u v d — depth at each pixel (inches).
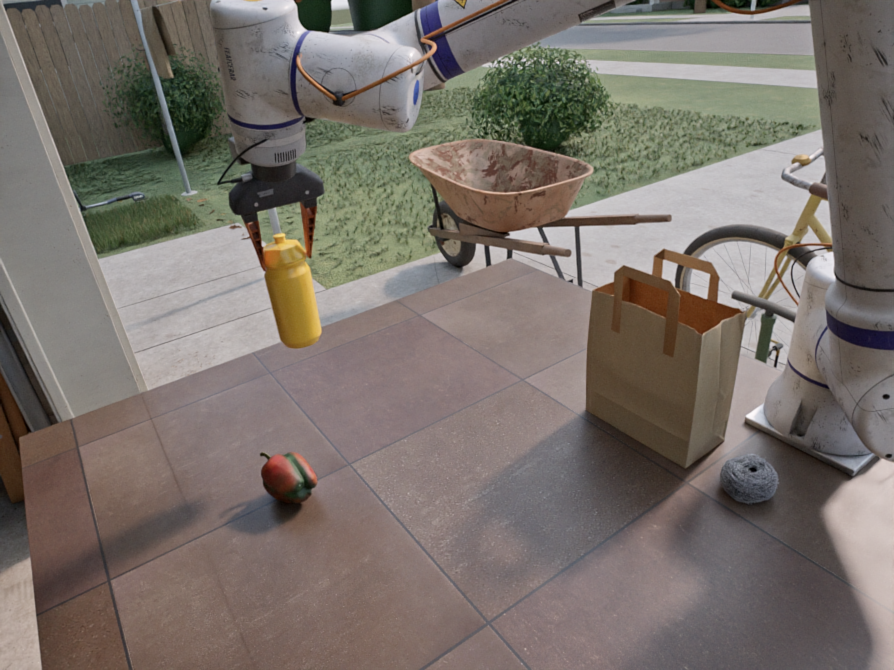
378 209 186.97
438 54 31.78
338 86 27.92
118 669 30.15
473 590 32.62
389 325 60.01
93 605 33.68
